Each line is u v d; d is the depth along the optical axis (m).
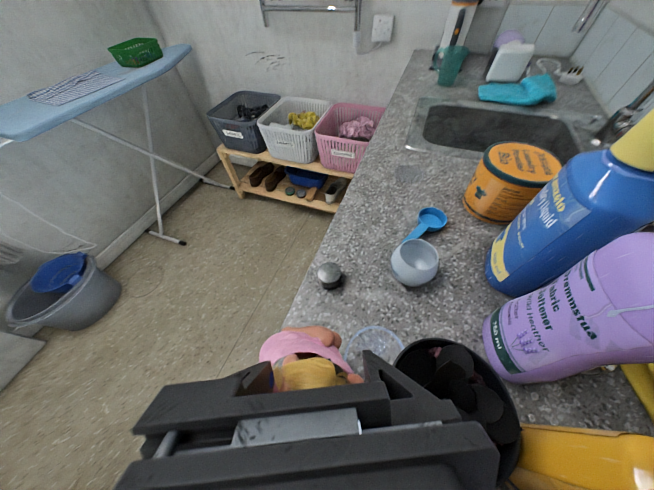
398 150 0.589
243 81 1.493
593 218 0.217
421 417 0.093
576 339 0.191
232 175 1.648
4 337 1.067
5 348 1.077
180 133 1.741
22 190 1.086
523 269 0.299
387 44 1.091
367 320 0.336
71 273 1.255
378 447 0.063
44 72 1.054
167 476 0.061
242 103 1.622
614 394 0.273
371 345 0.316
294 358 0.146
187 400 0.083
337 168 1.286
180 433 0.078
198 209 1.786
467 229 0.429
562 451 0.160
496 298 0.348
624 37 0.673
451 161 0.553
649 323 0.145
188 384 0.090
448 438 0.064
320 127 1.226
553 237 0.252
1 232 1.025
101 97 0.968
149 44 1.163
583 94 0.731
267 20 1.119
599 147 0.557
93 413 1.032
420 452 0.061
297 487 0.059
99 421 1.013
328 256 0.405
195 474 0.061
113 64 1.208
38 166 1.113
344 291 0.365
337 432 0.070
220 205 1.803
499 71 0.777
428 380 0.216
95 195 1.353
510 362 0.260
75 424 1.010
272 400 0.080
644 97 0.480
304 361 0.128
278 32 1.212
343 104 1.348
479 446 0.061
